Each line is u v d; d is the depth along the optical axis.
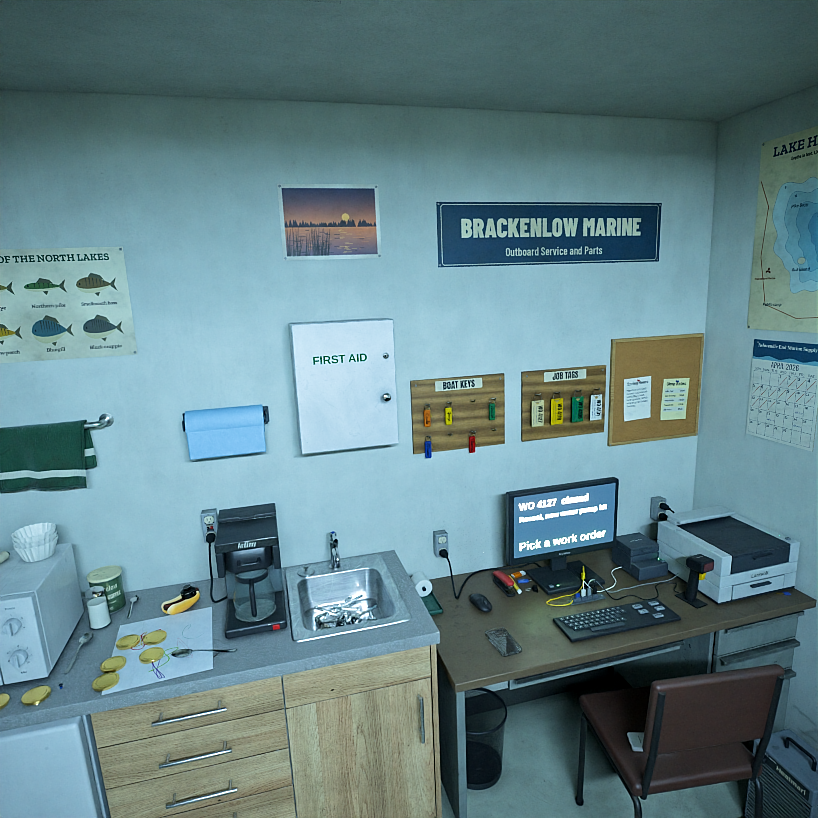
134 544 2.025
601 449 2.480
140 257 1.851
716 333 2.444
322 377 1.939
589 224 2.253
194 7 1.250
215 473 2.053
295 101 1.884
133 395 1.928
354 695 1.732
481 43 1.500
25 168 1.718
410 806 1.873
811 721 2.155
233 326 1.971
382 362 1.986
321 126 1.921
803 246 2.011
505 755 2.337
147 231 1.842
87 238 1.800
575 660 1.823
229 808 1.693
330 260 2.016
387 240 2.056
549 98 1.962
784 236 2.080
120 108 1.755
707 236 2.414
